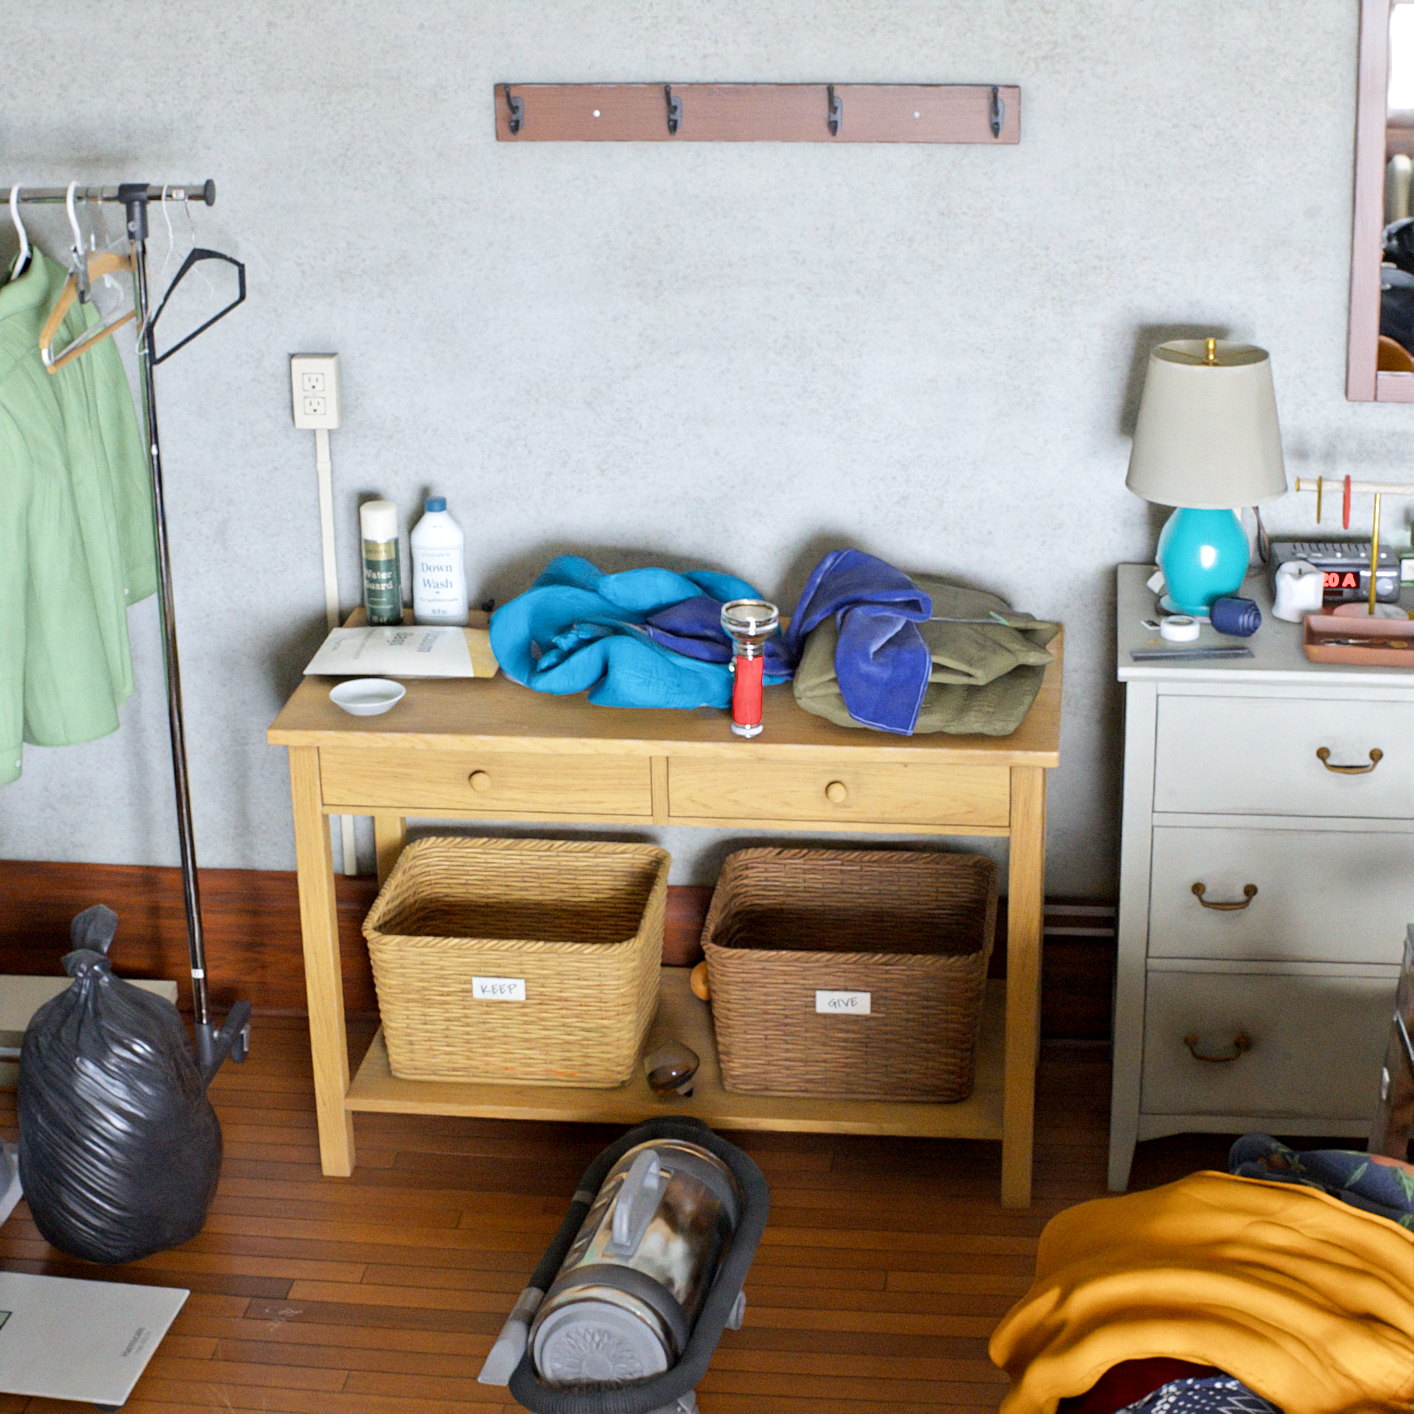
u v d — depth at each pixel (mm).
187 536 4853
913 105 4439
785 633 4537
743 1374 4063
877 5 4411
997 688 4271
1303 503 4602
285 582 4861
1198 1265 2654
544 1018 4521
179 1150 4294
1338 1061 4393
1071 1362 2690
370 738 4292
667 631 4430
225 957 5101
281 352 4721
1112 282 4517
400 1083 4592
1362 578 4432
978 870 4739
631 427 4695
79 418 4385
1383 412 4535
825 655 4271
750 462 4691
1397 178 4391
